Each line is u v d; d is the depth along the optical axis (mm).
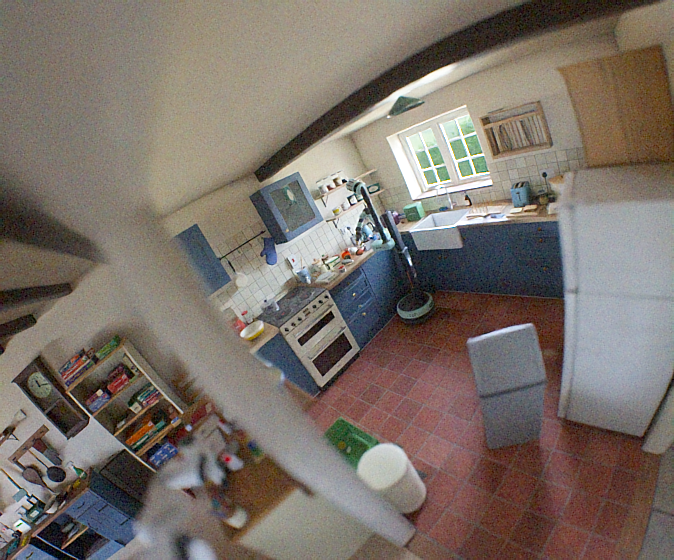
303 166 3032
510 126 2024
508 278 2467
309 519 1008
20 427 1324
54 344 1616
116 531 1548
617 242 685
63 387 1651
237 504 931
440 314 2949
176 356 520
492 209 2452
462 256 2728
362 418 2207
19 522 1020
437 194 2802
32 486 1288
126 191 323
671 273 552
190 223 2351
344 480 830
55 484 1457
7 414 1253
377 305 3068
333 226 3338
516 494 1128
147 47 107
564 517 861
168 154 921
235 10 344
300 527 980
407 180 3326
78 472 1542
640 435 882
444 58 931
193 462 726
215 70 540
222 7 318
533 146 1893
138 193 370
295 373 2496
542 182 2122
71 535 1280
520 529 946
